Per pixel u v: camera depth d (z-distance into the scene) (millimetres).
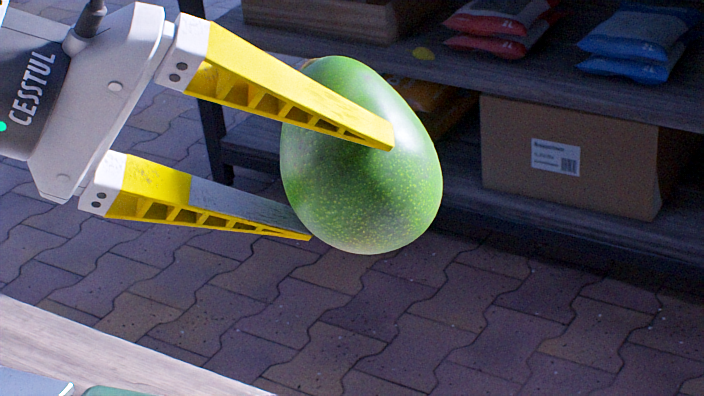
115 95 445
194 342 2267
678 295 2261
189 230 2618
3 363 898
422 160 504
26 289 2471
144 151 2958
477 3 2261
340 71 511
